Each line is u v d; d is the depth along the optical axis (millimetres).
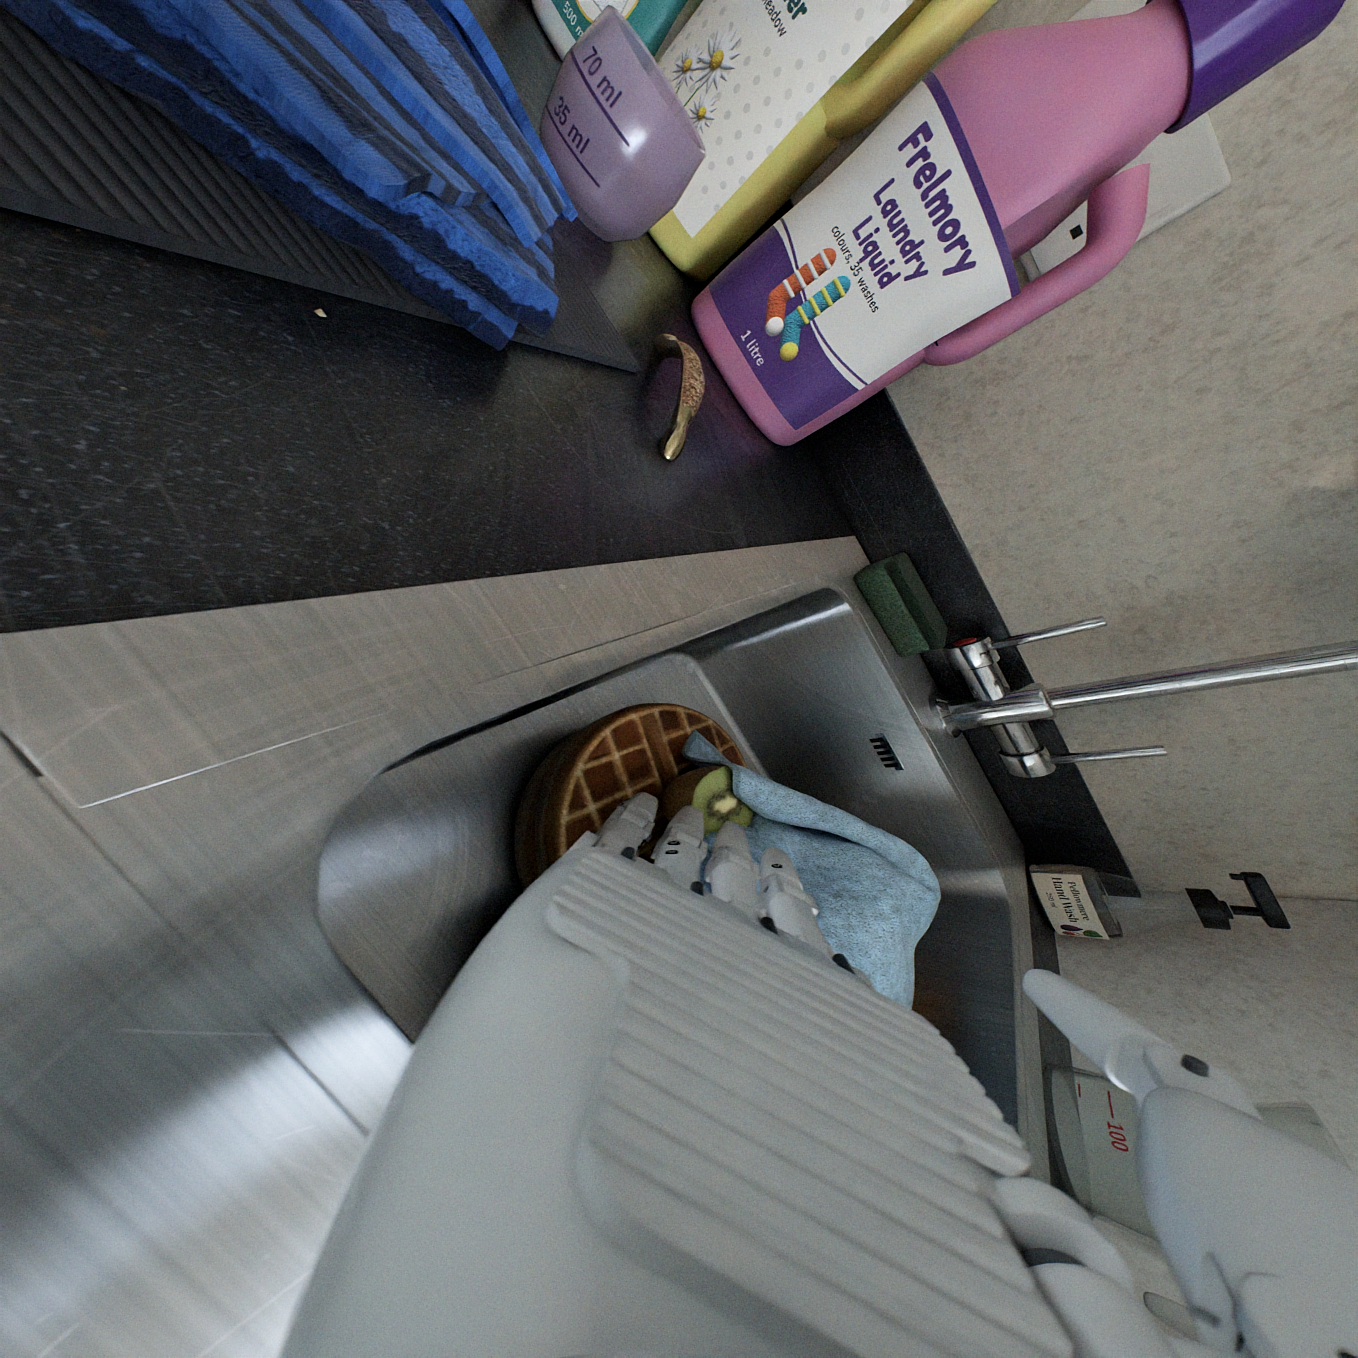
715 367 302
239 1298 54
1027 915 376
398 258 118
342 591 91
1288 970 340
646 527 177
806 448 401
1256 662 281
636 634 148
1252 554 314
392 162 98
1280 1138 65
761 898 152
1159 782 402
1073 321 307
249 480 86
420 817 215
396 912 196
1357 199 240
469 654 104
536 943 60
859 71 246
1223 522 314
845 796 402
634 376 214
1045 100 192
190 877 63
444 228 115
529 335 158
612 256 244
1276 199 251
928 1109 55
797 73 233
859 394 293
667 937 67
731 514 238
